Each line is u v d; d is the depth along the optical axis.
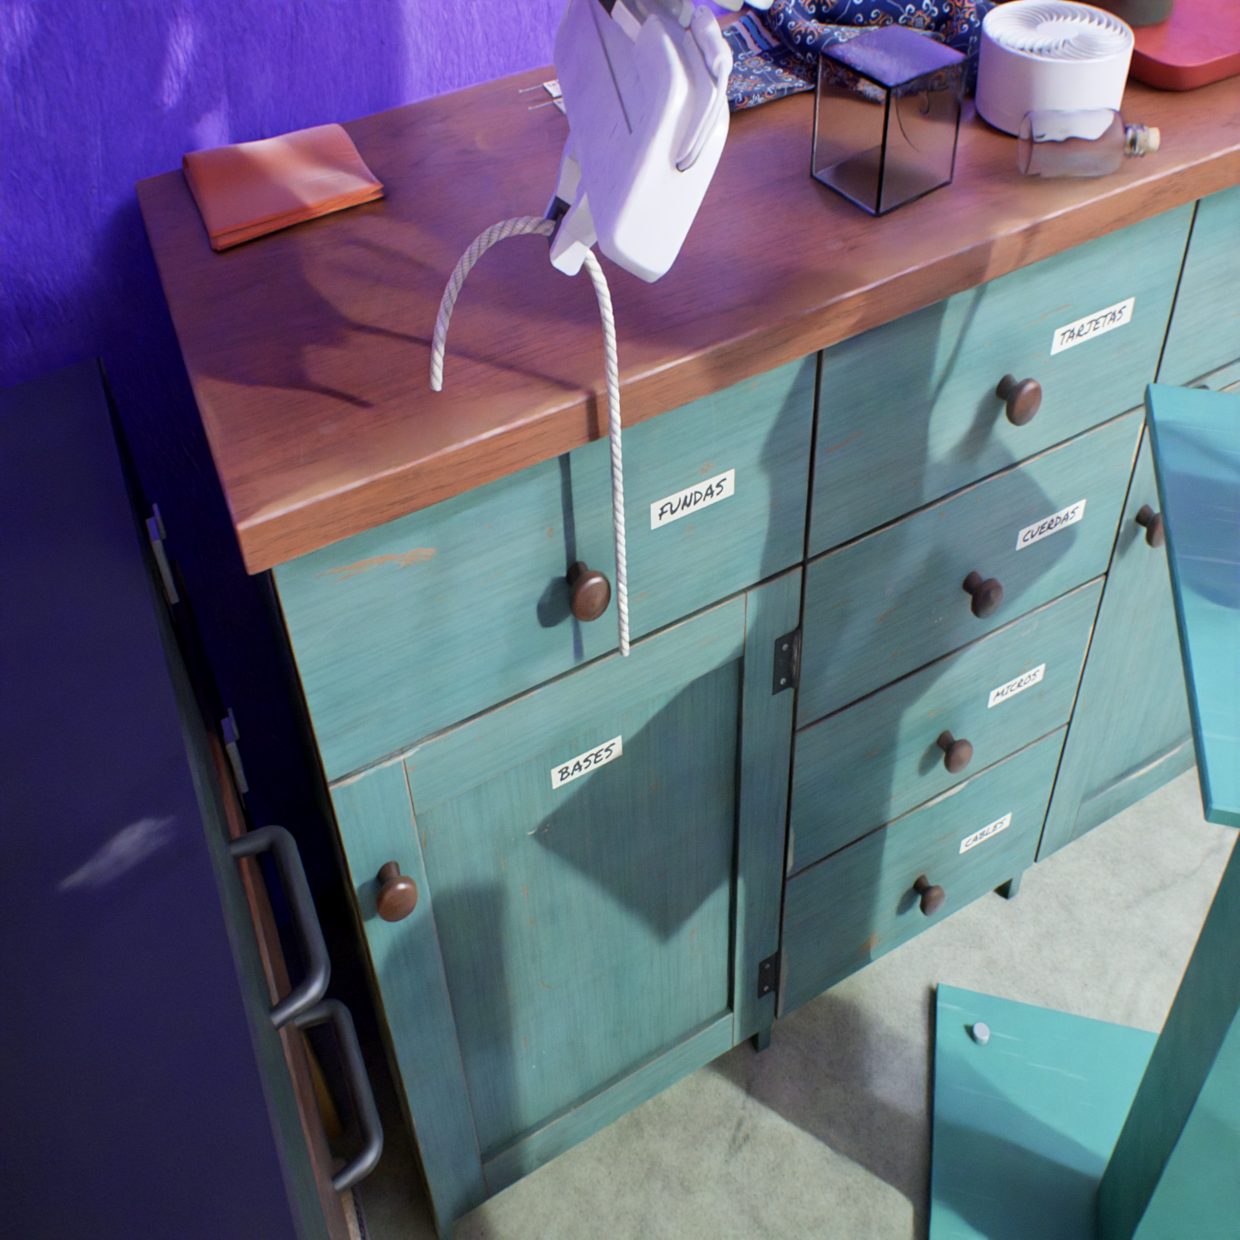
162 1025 0.497
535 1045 1.063
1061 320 0.904
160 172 0.957
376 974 0.895
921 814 1.180
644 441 0.761
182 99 0.938
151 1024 0.498
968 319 0.853
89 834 0.567
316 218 0.868
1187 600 0.676
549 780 0.894
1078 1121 1.222
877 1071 1.286
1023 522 1.013
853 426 0.851
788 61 0.992
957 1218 1.164
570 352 0.728
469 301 0.776
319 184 0.888
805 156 0.895
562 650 0.820
